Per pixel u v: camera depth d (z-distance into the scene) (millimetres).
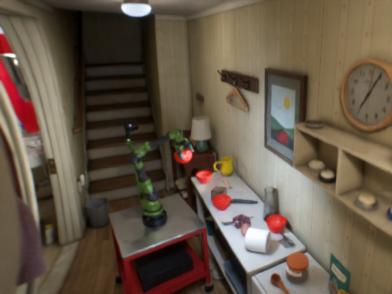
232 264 1874
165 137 1753
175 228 1857
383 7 930
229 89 2292
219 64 2437
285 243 1513
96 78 4072
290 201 1611
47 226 2488
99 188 3100
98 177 3273
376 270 1079
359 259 1159
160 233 1794
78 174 2714
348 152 951
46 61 2142
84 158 3200
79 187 2609
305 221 1494
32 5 2151
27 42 2073
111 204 3120
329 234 1322
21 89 2192
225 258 1952
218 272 2181
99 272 2191
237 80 2072
